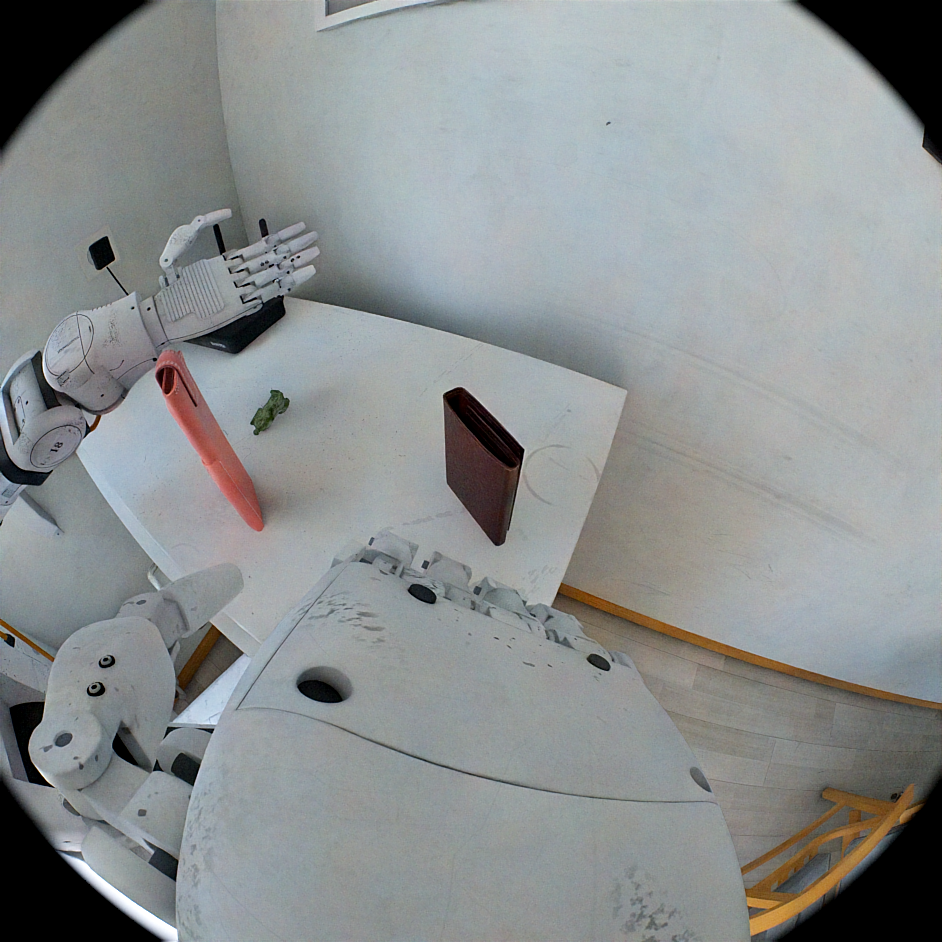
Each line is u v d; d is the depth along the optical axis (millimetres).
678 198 367
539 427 418
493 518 303
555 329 606
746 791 745
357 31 308
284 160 543
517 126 384
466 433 269
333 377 469
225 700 671
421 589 72
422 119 418
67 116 170
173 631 70
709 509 709
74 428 228
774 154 253
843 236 265
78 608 560
